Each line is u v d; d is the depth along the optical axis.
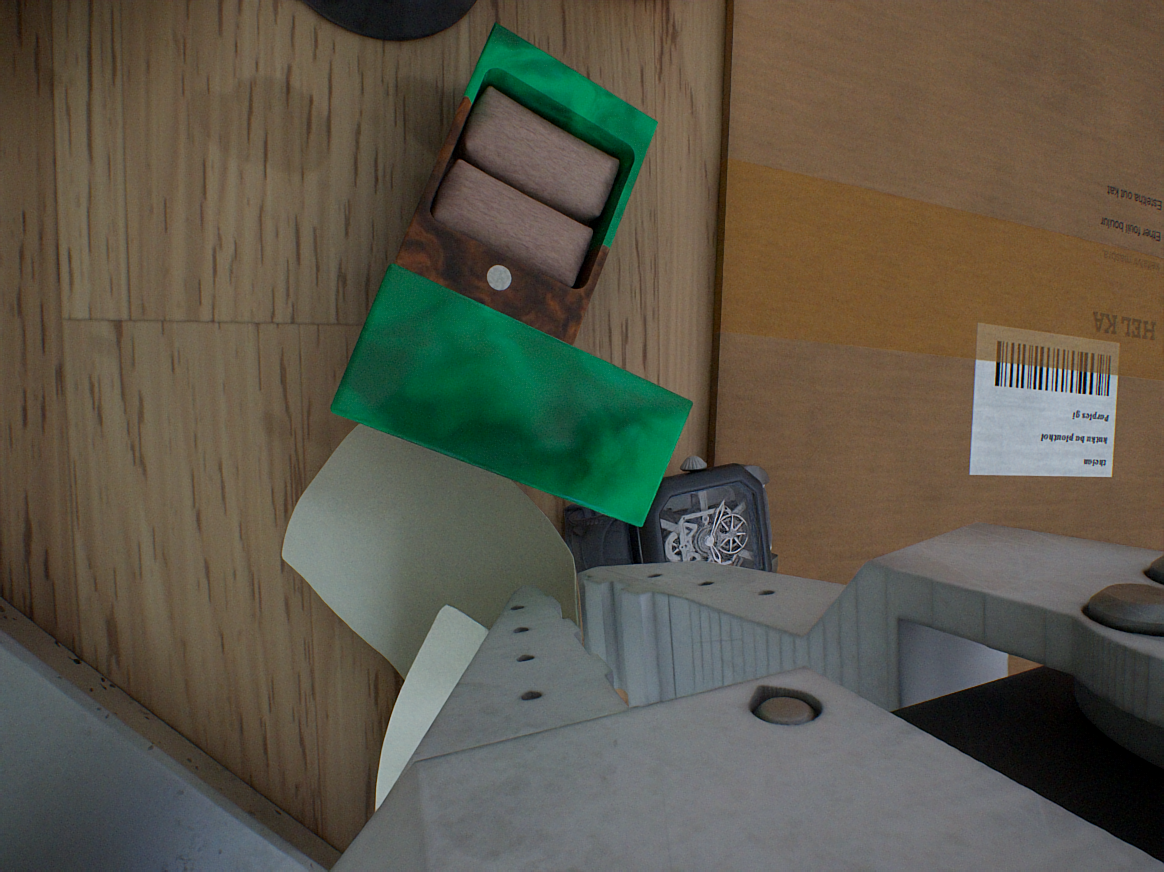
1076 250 0.237
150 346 0.140
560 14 0.169
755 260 0.188
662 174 0.181
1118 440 0.249
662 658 0.090
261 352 0.148
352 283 0.154
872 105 0.201
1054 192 0.231
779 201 0.190
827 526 0.201
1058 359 0.235
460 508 0.123
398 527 0.127
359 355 0.072
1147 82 0.248
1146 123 0.249
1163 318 0.257
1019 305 0.227
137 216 0.138
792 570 0.197
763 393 0.191
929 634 0.057
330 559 0.133
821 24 0.193
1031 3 0.224
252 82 0.145
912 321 0.210
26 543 0.134
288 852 0.142
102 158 0.136
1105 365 0.245
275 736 0.152
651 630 0.090
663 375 0.184
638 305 0.181
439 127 0.160
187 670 0.145
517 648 0.075
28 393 0.133
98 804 0.128
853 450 0.203
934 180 0.211
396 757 0.115
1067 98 0.232
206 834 0.136
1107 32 0.239
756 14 0.185
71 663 0.133
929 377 0.213
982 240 0.219
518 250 0.144
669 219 0.183
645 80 0.179
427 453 0.127
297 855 0.143
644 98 0.179
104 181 0.136
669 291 0.184
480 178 0.140
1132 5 0.244
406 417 0.075
